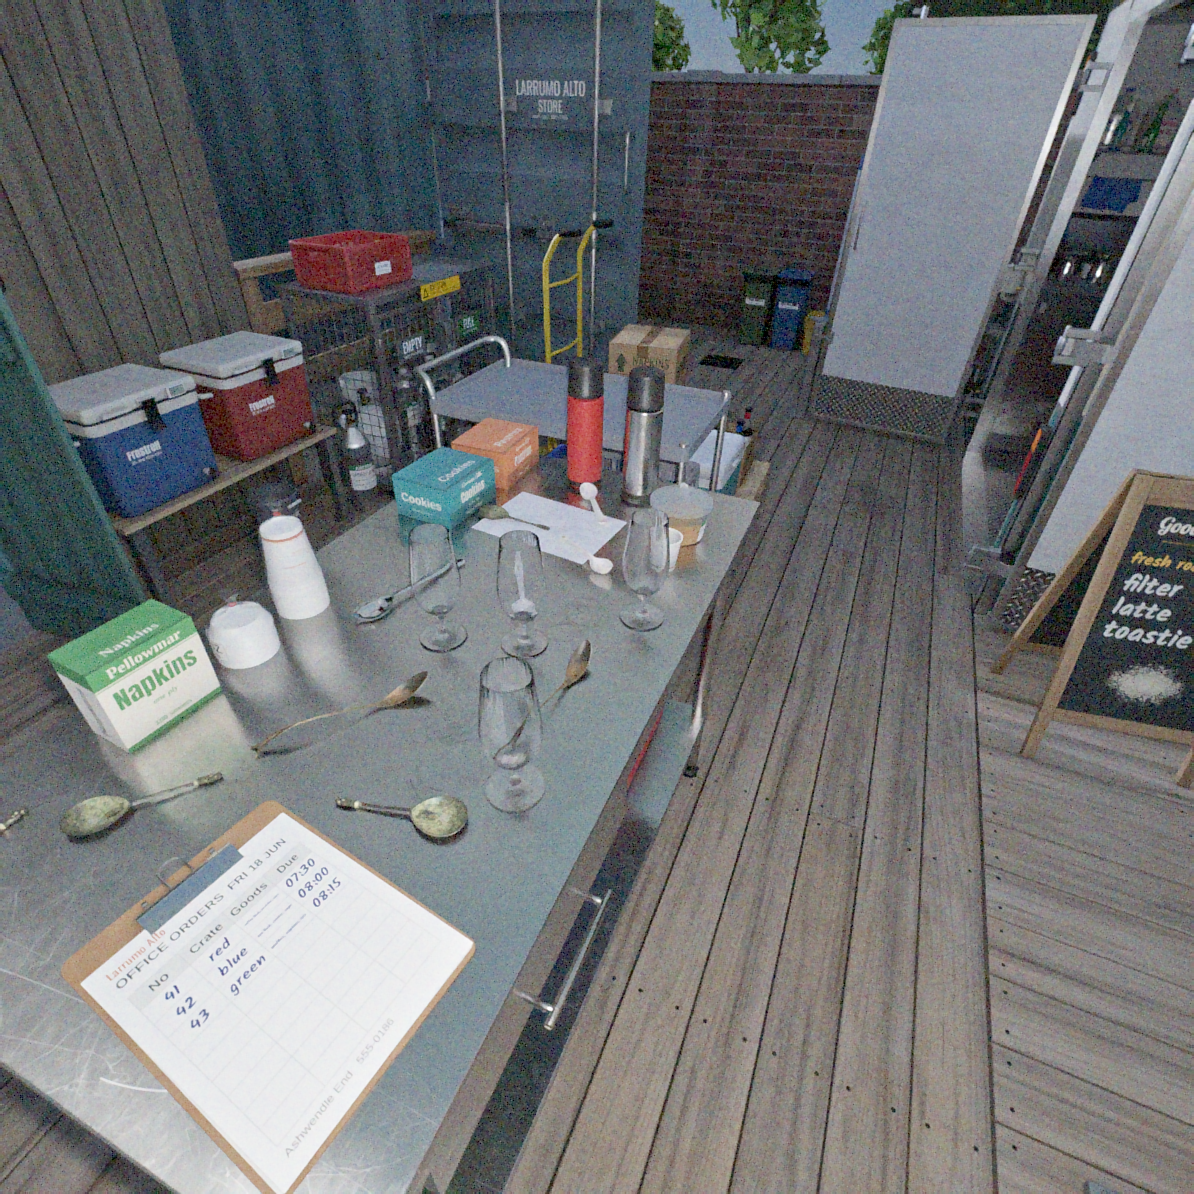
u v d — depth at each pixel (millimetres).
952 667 2299
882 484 3457
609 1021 1367
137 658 789
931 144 3194
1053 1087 1296
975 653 2368
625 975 1442
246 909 660
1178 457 1930
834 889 1618
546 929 674
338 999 596
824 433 4005
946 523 3136
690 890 1605
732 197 5390
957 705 2148
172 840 724
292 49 3397
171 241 2390
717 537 1285
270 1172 498
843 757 1957
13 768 795
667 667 977
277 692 911
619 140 2994
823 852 1700
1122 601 1746
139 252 2302
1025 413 3698
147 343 2405
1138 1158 1210
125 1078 547
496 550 1223
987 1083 1299
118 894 673
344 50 3316
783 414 4244
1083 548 1835
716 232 5574
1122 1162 1205
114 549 1907
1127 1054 1347
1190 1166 1203
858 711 2112
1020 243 4814
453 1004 600
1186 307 1756
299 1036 572
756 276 5208
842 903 1590
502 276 3594
